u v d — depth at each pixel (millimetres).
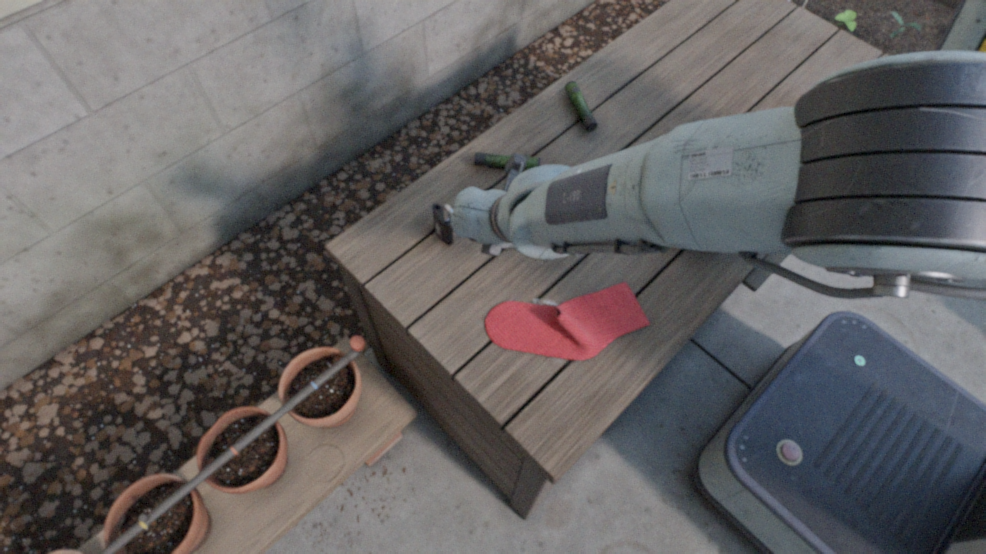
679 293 947
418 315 912
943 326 1553
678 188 345
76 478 1292
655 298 941
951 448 1127
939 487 1090
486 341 894
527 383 863
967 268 250
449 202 1021
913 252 247
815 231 272
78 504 1264
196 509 988
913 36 1719
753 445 1117
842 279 1615
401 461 1334
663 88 1179
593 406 849
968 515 1047
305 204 1677
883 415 1154
